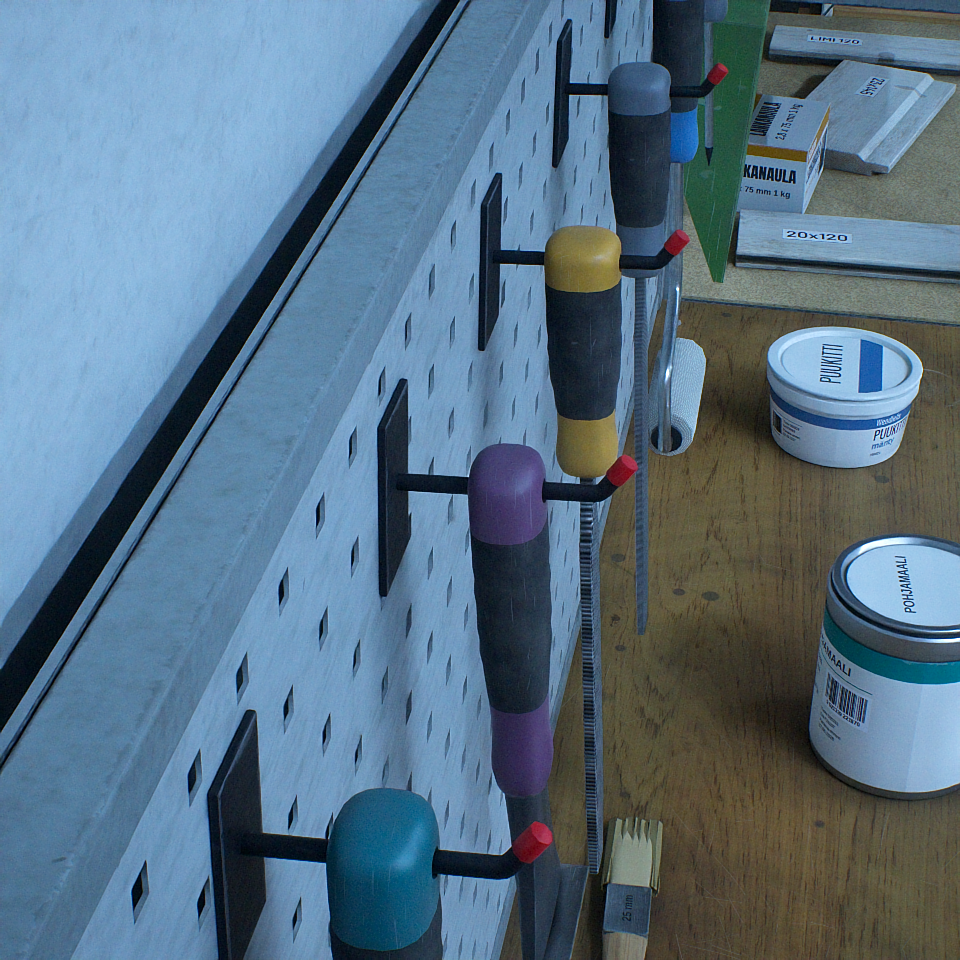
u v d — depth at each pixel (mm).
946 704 1199
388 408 633
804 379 1571
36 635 488
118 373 527
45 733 410
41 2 448
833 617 1217
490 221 784
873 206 2140
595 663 888
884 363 1597
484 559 643
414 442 690
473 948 1017
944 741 1215
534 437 1026
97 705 418
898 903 1159
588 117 1111
